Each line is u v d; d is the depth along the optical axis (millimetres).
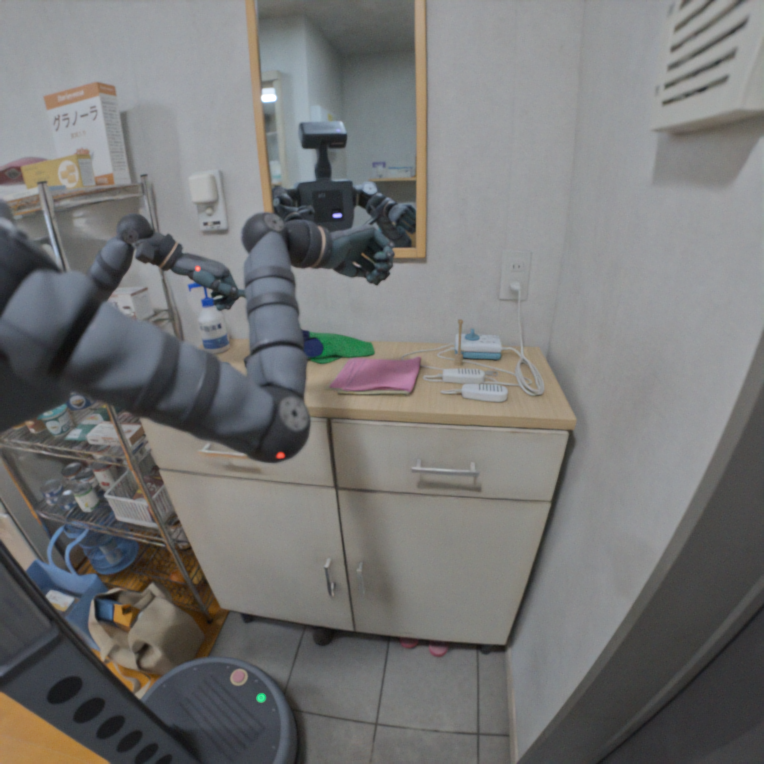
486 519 842
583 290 759
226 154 893
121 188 926
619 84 531
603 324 657
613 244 609
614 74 544
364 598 1053
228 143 879
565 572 765
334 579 1027
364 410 761
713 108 285
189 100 834
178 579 1316
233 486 907
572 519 760
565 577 761
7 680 385
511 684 1057
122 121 871
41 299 227
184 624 1159
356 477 835
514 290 922
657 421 467
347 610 1097
